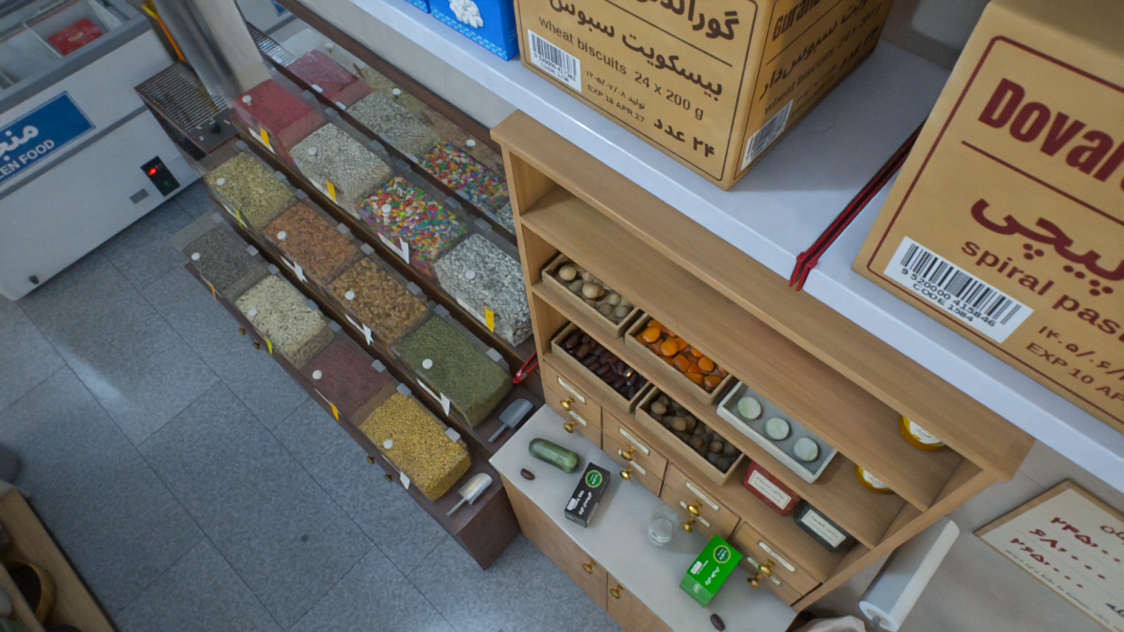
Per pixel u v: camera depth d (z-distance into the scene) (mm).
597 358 1649
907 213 513
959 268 513
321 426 2893
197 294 3253
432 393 2059
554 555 2342
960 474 915
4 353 3132
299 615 2524
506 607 2509
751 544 1531
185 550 2657
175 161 3380
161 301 3241
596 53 638
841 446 996
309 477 2784
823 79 658
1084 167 402
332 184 2091
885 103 694
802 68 598
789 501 1380
